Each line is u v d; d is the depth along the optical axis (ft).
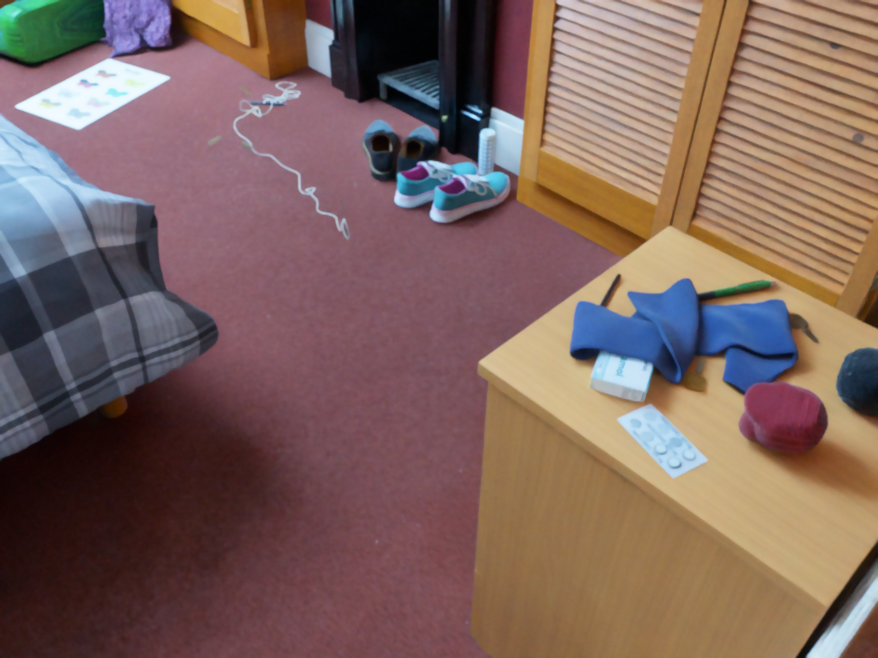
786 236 5.760
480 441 5.594
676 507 2.671
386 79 8.927
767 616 2.625
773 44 5.167
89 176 7.975
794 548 2.529
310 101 9.122
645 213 6.539
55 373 4.662
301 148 8.386
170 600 4.720
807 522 2.599
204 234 7.299
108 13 9.711
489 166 7.953
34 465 5.419
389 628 4.605
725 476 2.728
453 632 4.591
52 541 4.999
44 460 5.450
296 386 5.957
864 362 2.889
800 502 2.654
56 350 4.583
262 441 5.581
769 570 2.493
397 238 7.276
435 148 8.288
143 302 4.869
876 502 2.656
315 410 5.789
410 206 7.592
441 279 6.862
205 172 8.043
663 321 3.141
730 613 2.756
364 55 8.782
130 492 5.267
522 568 3.702
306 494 5.265
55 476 5.355
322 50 9.399
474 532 5.067
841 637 2.337
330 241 7.237
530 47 6.698
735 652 2.842
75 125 8.688
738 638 2.791
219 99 9.141
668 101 5.920
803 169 5.423
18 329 4.403
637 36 5.855
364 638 4.562
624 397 2.970
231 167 8.113
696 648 3.004
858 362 2.905
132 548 4.968
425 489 5.300
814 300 3.389
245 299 6.658
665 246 3.651
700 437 2.850
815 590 2.426
